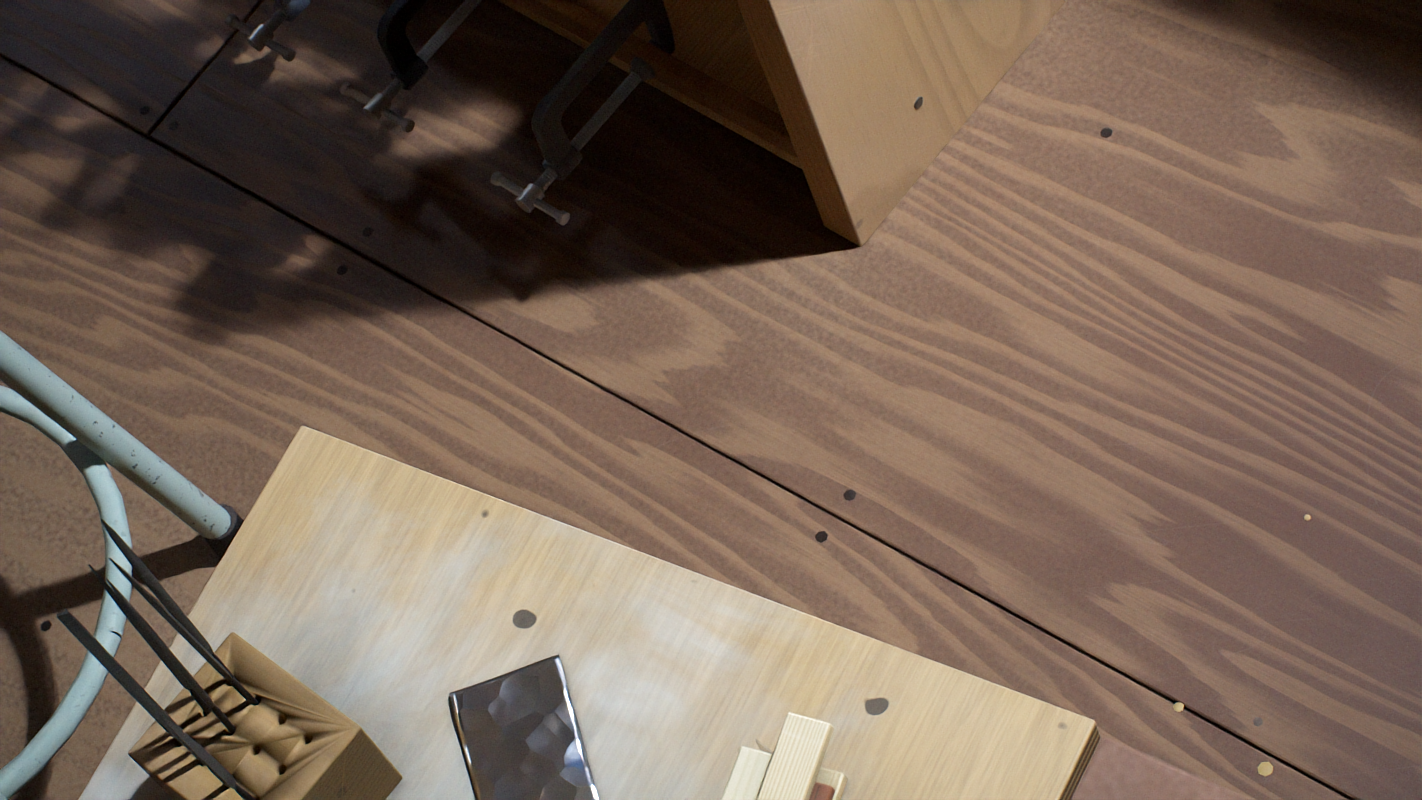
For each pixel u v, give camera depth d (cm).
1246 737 173.8
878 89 188.8
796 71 180.5
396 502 140.6
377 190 208.9
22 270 213.2
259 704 130.5
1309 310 186.4
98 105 219.1
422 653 136.3
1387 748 171.3
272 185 211.4
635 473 192.6
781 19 176.4
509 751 132.6
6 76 222.8
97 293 210.5
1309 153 192.0
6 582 200.4
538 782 131.4
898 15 186.4
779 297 196.5
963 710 128.5
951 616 182.2
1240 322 187.2
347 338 203.3
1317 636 175.7
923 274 194.6
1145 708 176.2
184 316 207.6
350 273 205.9
